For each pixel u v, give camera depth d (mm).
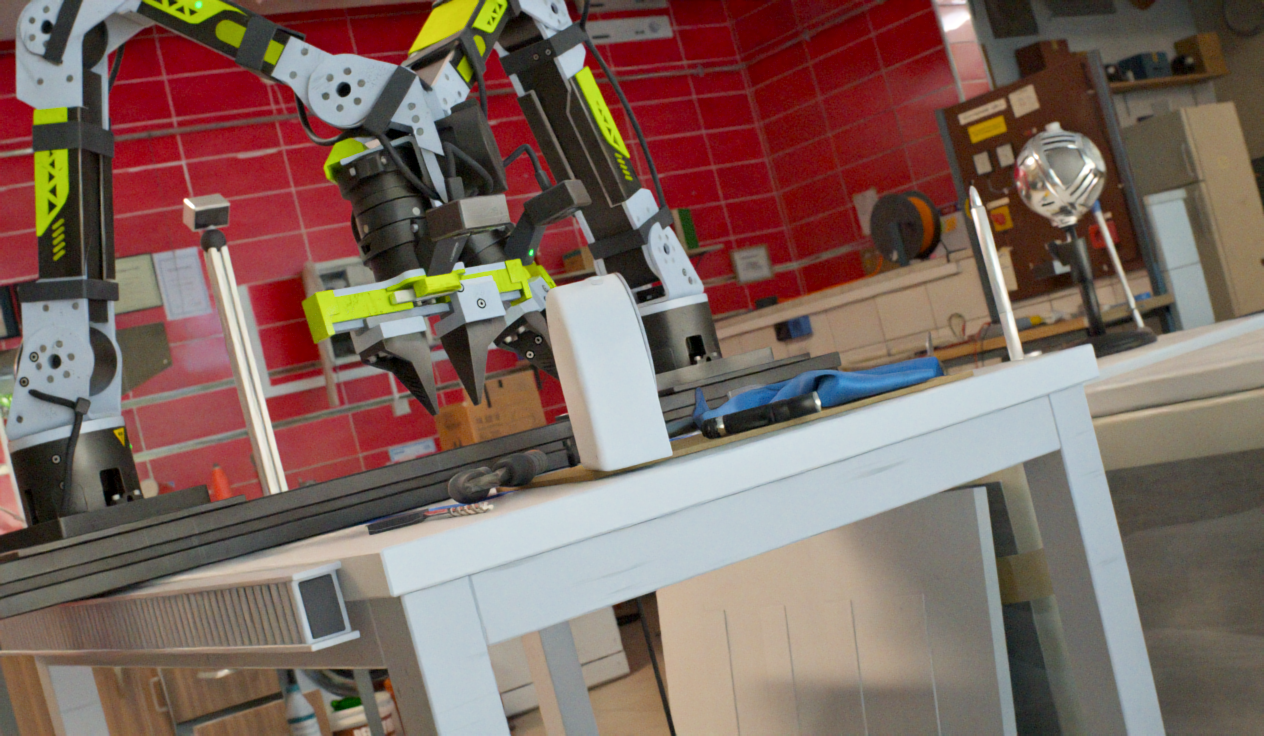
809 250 9149
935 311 5546
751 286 9055
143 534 1199
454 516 1012
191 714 4632
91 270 1246
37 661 1541
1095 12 11321
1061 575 1203
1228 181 9974
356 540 1034
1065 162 1904
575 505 930
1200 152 9846
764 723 1851
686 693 1968
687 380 1578
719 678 1912
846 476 1059
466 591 894
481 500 1174
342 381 7567
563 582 929
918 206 5632
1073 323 4535
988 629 1570
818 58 8794
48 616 1319
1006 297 1223
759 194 9202
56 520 1156
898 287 5628
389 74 1194
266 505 1266
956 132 5276
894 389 1150
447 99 1370
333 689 5025
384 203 1199
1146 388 1446
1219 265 9795
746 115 9247
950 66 8075
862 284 5785
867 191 8704
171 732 4594
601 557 946
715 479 987
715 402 1582
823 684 1768
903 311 5665
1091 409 1504
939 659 1625
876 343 5801
